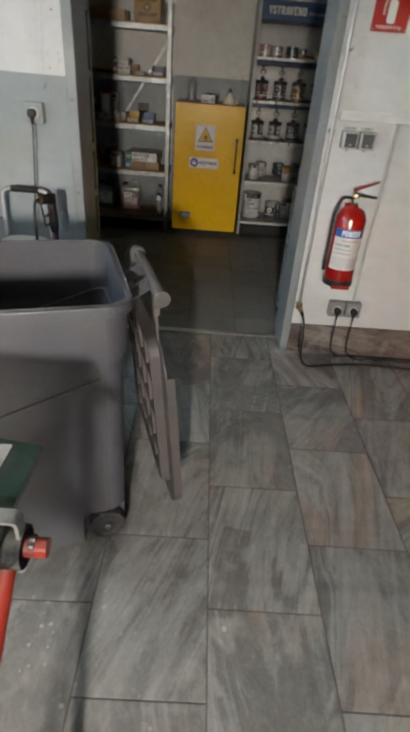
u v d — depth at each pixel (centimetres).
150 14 393.4
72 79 215.0
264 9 383.7
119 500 158.8
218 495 184.2
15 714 119.8
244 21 421.0
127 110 456.4
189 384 247.4
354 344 281.8
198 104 408.5
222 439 212.3
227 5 415.5
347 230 231.7
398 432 225.3
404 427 228.9
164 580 152.5
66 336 120.1
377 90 216.1
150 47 431.7
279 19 386.8
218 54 433.5
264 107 452.1
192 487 186.8
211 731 119.3
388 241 251.0
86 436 139.3
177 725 119.9
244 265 405.8
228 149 426.0
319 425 225.6
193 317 314.5
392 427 228.2
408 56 209.6
